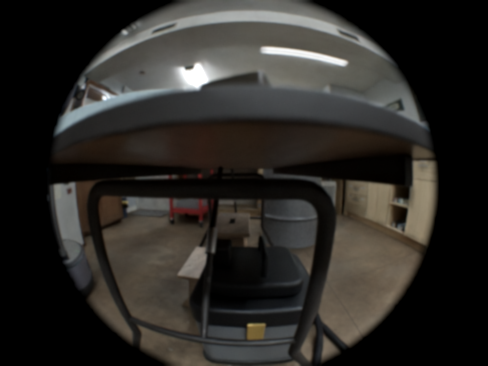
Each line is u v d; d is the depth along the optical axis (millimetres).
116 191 200
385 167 167
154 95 73
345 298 744
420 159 134
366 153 169
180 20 1090
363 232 1778
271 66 2260
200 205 2207
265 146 165
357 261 1147
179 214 2852
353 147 139
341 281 931
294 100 72
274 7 979
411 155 126
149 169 540
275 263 483
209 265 326
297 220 1526
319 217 201
